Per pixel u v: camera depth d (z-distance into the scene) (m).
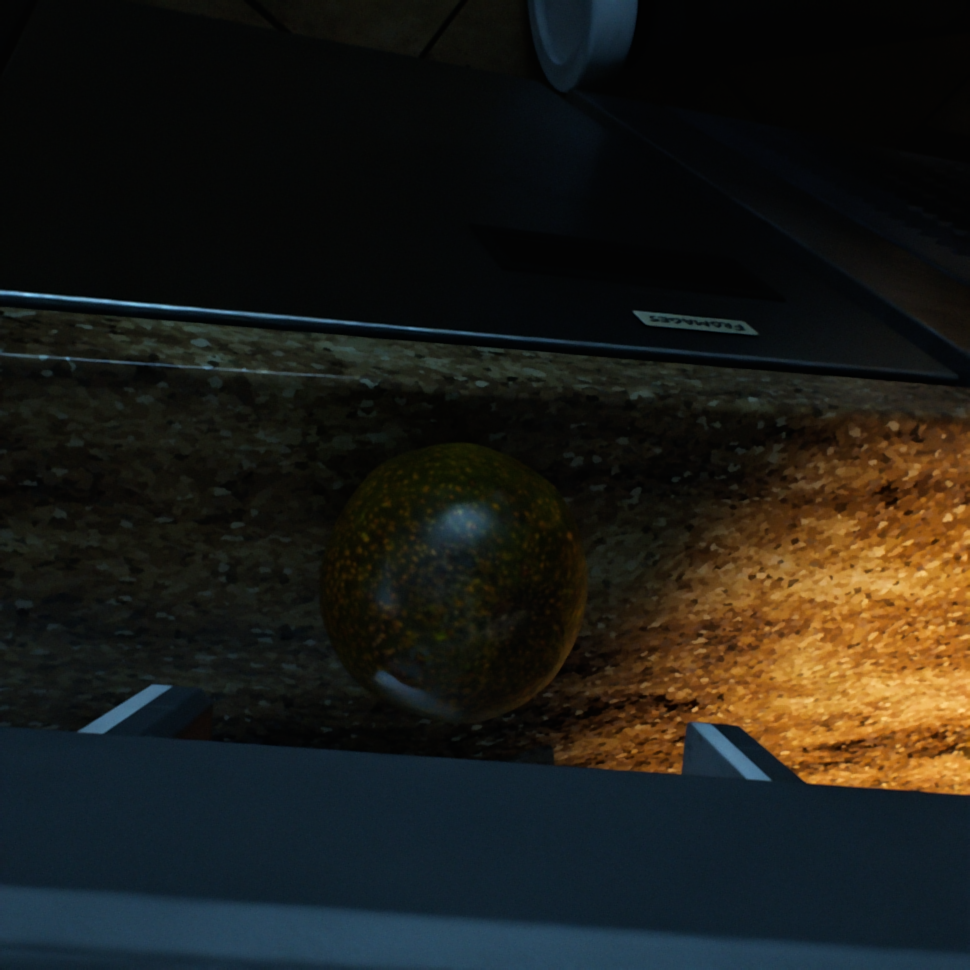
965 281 0.624
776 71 1.180
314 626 0.307
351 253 0.410
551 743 0.379
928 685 0.432
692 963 0.050
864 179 0.866
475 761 0.073
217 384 0.248
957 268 0.645
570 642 0.236
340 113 0.626
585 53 0.918
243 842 0.058
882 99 1.242
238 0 0.975
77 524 0.261
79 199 0.393
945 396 0.351
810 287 0.525
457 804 0.065
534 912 0.052
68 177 0.412
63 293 0.318
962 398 0.353
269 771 0.068
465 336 0.367
